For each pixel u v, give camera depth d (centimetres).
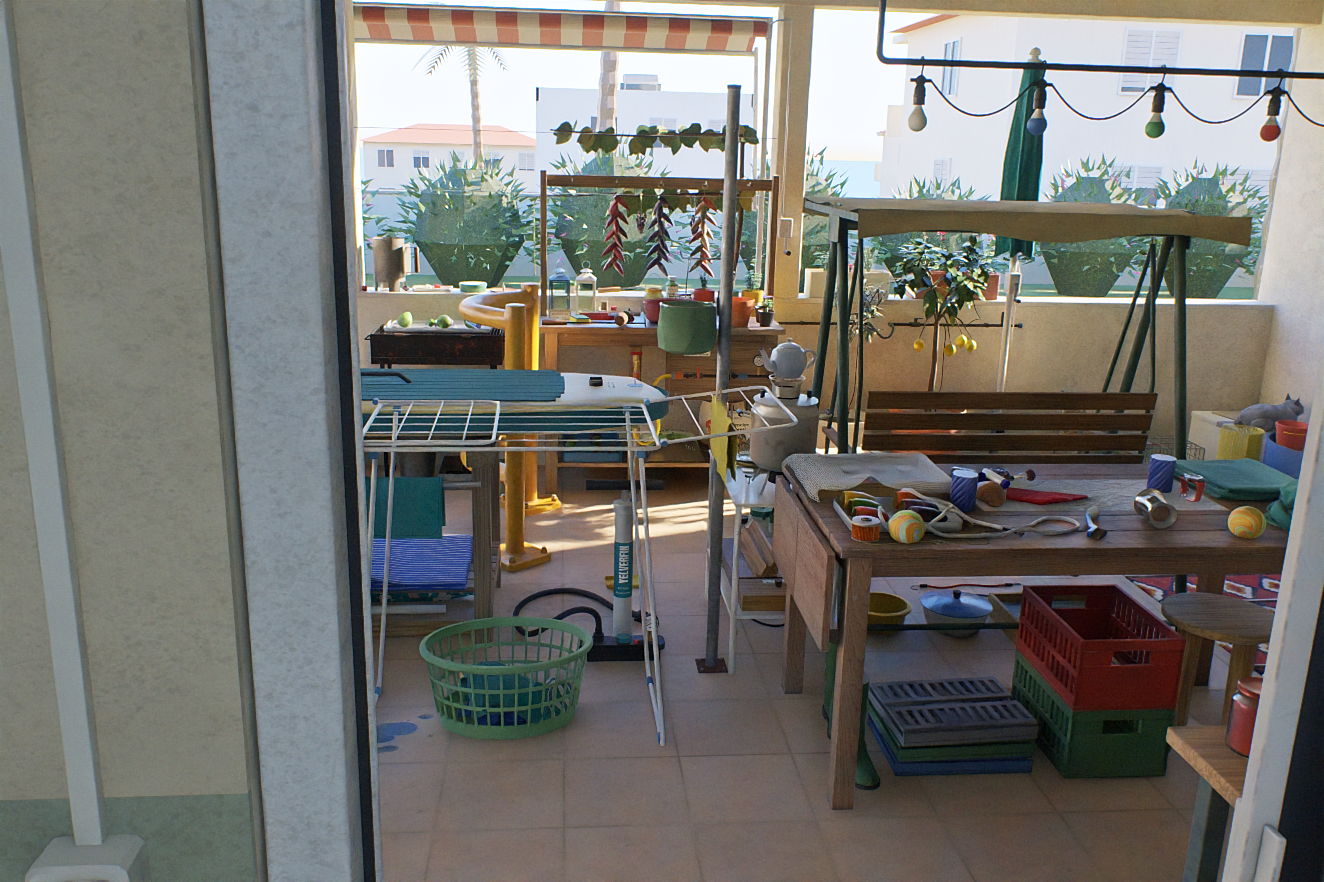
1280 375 618.0
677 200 581.5
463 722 327.4
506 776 309.6
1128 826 294.1
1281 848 99.8
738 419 578.7
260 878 77.6
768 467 363.1
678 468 608.8
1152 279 392.1
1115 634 343.7
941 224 345.8
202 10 64.7
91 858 71.8
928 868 274.7
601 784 307.0
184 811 74.4
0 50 60.5
